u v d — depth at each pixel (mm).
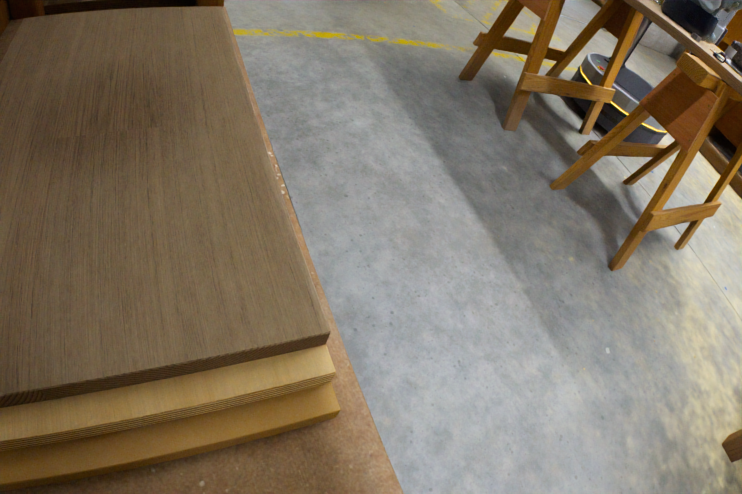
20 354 190
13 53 337
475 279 1111
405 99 1583
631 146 1392
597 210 1508
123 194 274
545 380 974
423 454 791
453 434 833
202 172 306
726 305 1426
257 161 329
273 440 258
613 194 1628
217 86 378
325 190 1158
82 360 201
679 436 972
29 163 265
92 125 305
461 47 2117
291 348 255
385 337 932
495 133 1620
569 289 1193
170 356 219
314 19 1854
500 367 964
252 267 269
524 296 1124
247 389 238
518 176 1476
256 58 1499
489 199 1340
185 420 233
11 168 257
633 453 906
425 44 1999
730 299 1462
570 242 1332
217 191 299
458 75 1867
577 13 3962
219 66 400
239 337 238
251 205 300
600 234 1417
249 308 251
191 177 300
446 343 965
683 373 1122
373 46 1817
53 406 196
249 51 1520
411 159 1351
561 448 871
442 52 1993
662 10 1099
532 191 1444
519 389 940
